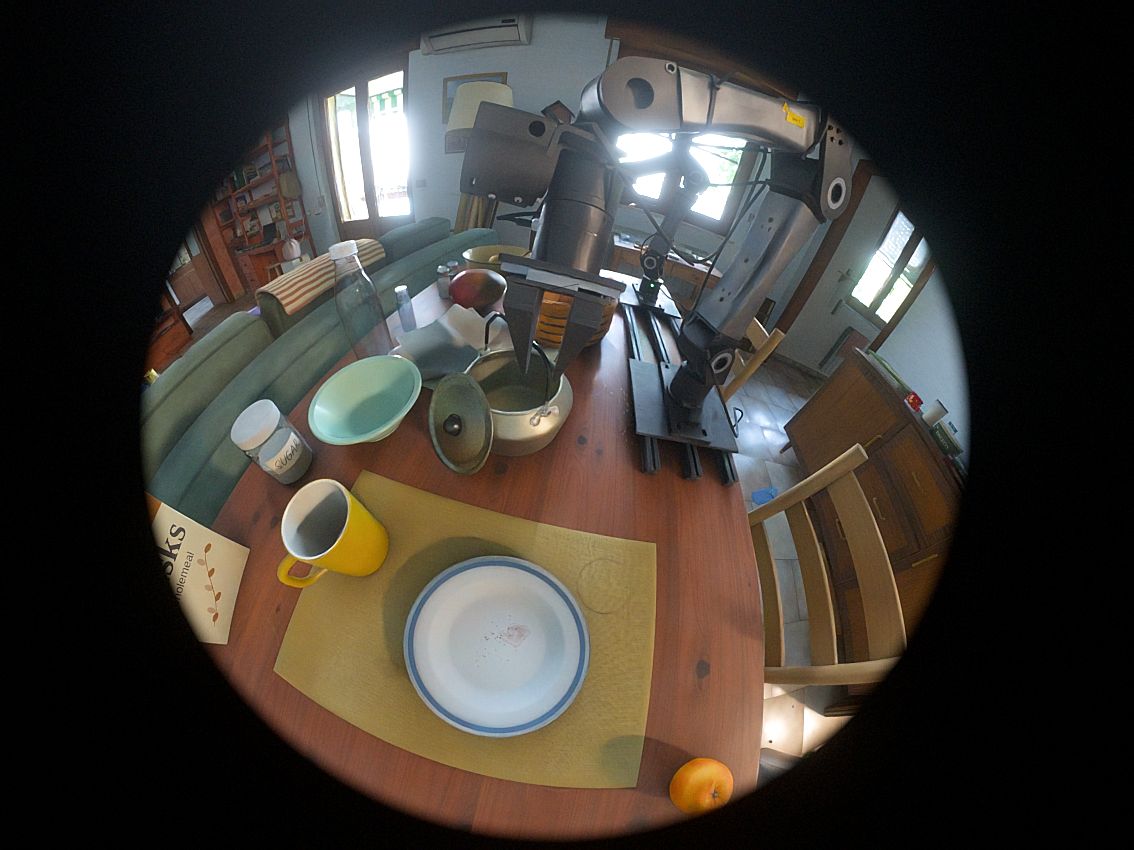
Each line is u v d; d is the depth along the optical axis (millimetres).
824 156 102
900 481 564
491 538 274
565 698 164
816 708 475
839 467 302
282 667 128
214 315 1984
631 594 249
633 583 257
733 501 341
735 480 343
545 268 175
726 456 375
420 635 186
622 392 463
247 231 1815
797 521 373
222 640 109
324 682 137
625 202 1782
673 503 331
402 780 95
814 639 240
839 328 1905
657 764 128
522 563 247
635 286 766
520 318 200
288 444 240
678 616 236
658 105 102
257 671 113
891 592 157
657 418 395
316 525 202
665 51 705
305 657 146
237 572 164
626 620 231
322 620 177
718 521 318
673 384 408
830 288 1664
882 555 193
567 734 151
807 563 321
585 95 114
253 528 211
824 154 101
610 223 174
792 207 165
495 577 236
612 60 837
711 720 155
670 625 230
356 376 356
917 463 495
